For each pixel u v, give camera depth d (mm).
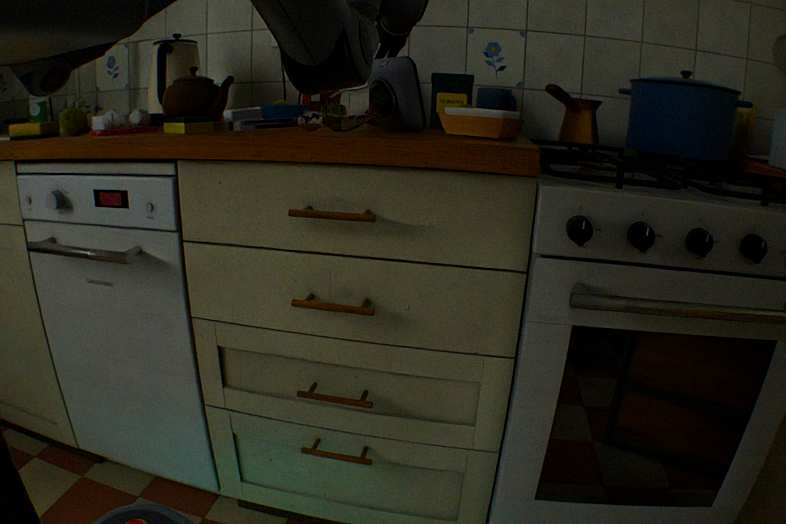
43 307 953
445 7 1149
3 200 891
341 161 714
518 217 709
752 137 1029
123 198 818
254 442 950
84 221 852
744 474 724
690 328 668
